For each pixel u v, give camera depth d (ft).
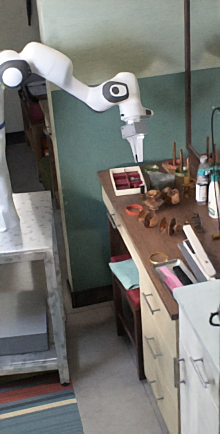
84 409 9.626
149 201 9.293
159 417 9.413
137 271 9.771
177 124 10.478
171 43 9.854
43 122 15.105
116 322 10.806
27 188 15.466
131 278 9.559
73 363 10.446
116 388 9.937
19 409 9.687
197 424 7.368
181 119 10.454
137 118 8.947
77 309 11.577
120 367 10.306
